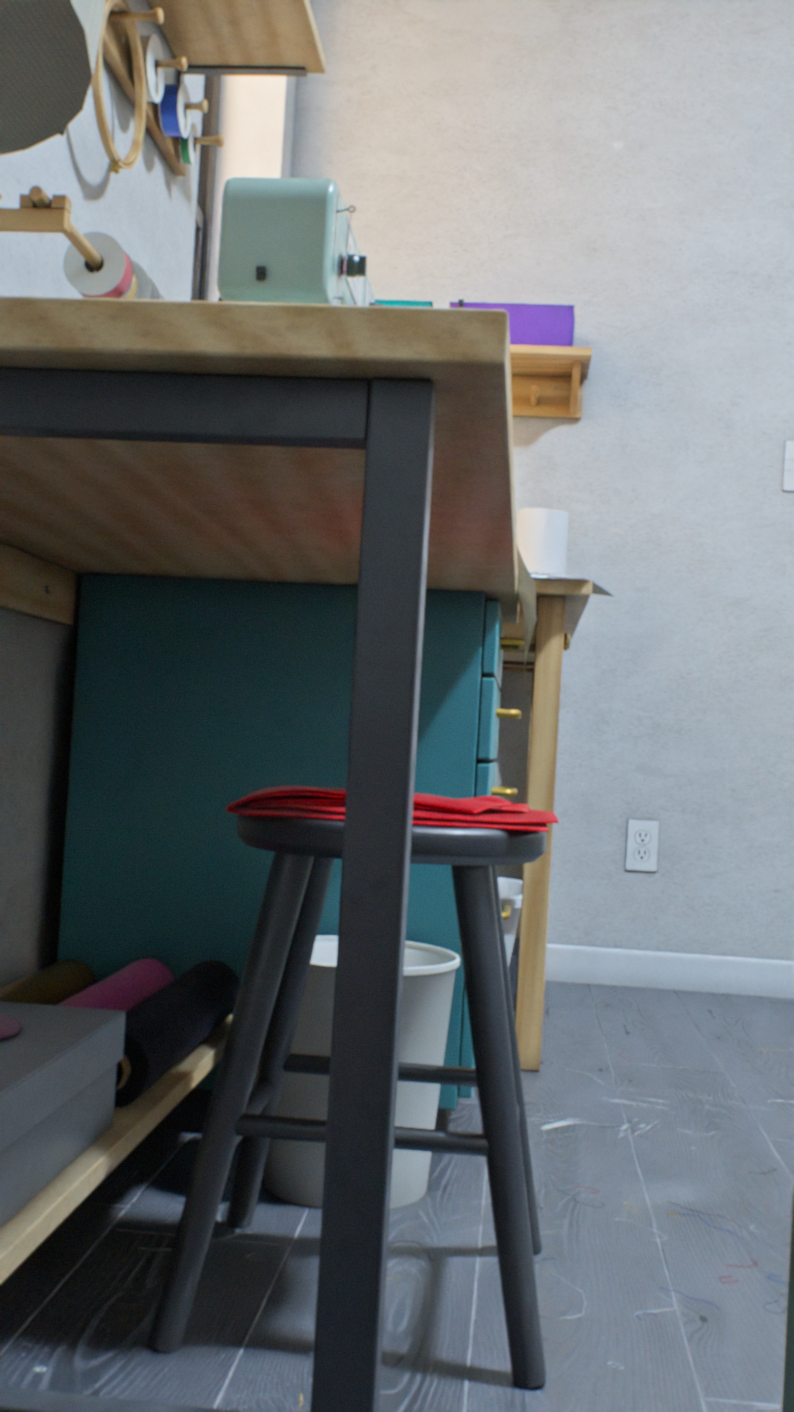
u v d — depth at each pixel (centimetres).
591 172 324.4
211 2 207.3
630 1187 169.5
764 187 320.6
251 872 180.8
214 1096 121.2
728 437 319.9
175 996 152.2
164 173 223.5
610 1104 209.3
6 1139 98.5
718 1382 117.6
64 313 75.4
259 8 208.3
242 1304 128.1
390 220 328.5
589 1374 117.7
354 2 330.7
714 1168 179.4
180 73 227.4
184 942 181.4
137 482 114.3
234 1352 118.0
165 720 182.4
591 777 320.7
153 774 182.4
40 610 171.2
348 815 76.3
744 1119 205.0
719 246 321.2
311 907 141.3
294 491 114.3
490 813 131.4
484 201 326.5
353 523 129.4
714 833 317.8
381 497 76.6
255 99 318.9
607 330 323.1
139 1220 148.4
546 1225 154.2
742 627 318.5
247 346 74.4
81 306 75.3
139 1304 126.7
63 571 178.8
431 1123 161.5
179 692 182.3
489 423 86.5
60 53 54.5
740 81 321.8
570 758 321.3
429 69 328.6
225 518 130.8
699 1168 179.0
